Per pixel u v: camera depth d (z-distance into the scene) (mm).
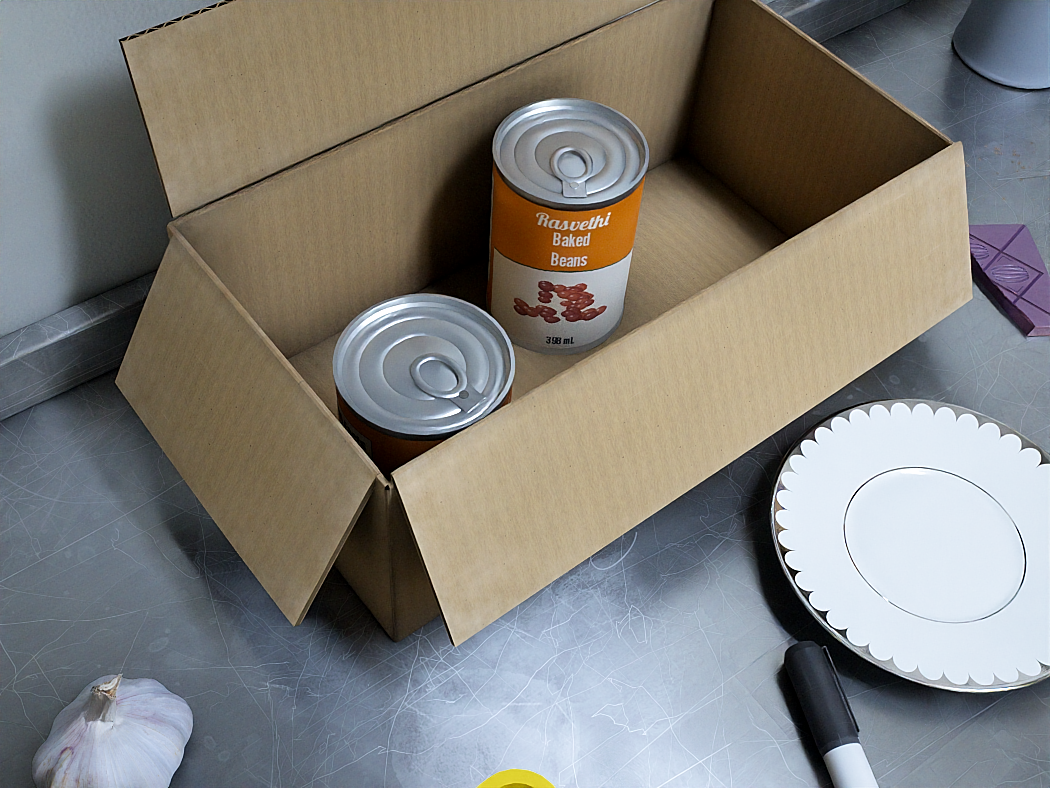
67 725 505
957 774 555
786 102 691
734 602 601
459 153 646
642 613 595
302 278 633
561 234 610
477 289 706
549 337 670
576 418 518
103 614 581
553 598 597
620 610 595
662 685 573
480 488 500
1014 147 807
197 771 539
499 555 515
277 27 531
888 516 622
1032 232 761
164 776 508
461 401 524
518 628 587
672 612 596
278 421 516
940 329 711
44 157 578
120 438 639
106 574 593
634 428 538
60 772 497
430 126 618
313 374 664
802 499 619
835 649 589
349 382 528
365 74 573
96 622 578
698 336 544
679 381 545
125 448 636
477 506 502
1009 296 720
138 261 656
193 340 548
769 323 566
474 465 495
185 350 552
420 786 540
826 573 596
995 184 785
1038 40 817
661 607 597
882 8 876
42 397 646
